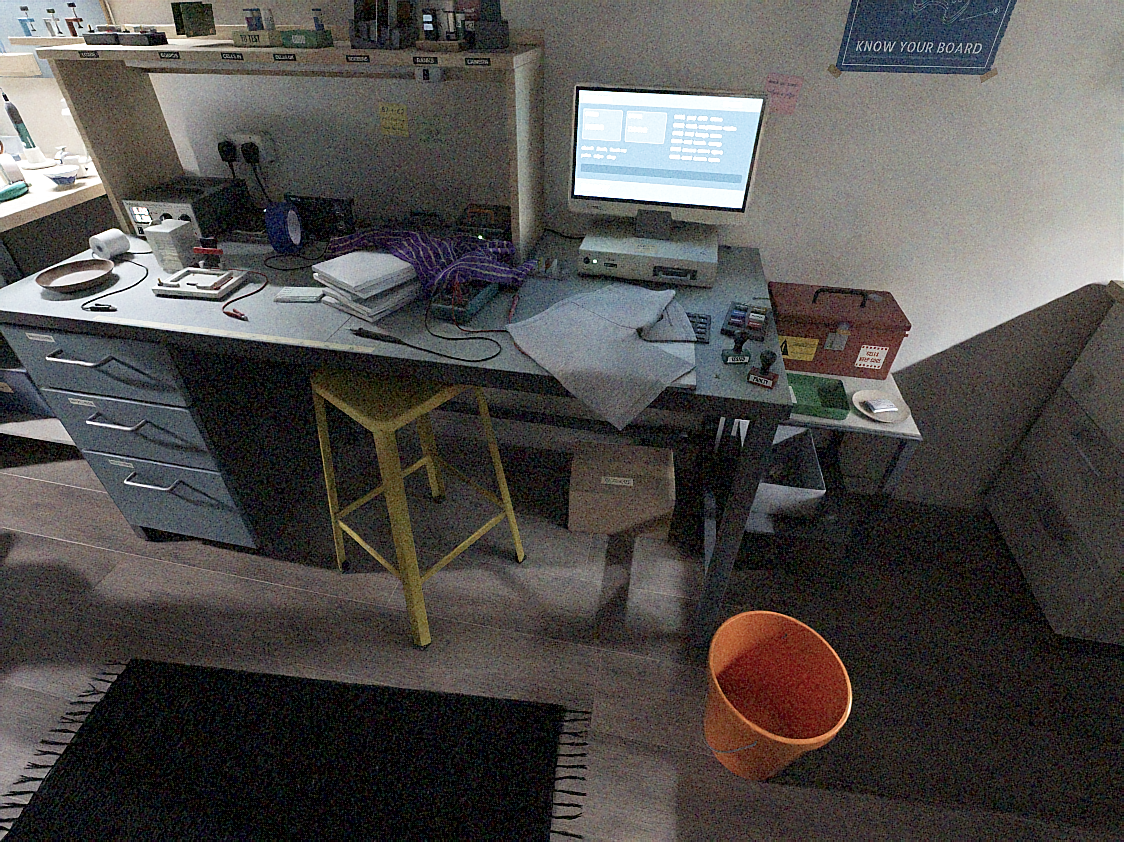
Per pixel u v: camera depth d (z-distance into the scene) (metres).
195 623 1.431
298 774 1.155
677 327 1.053
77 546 1.622
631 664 1.355
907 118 1.200
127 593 1.499
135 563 1.577
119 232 1.326
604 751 1.200
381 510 1.745
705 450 1.691
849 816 1.104
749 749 1.049
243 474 1.403
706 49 1.201
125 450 1.352
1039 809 1.111
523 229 1.275
